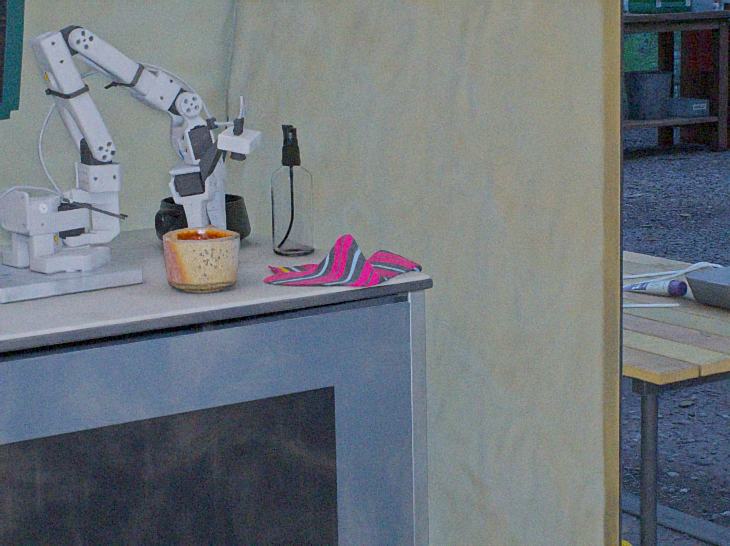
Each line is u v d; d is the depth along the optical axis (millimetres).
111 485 1725
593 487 1873
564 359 1883
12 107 2226
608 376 1829
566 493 1909
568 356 1877
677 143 10909
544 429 1926
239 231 2082
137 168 2380
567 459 1901
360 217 2183
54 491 1693
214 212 2001
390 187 2116
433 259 2065
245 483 1807
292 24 2250
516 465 1976
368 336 1865
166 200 2122
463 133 1993
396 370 1891
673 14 10052
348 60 2154
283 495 1834
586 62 1800
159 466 1751
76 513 1709
